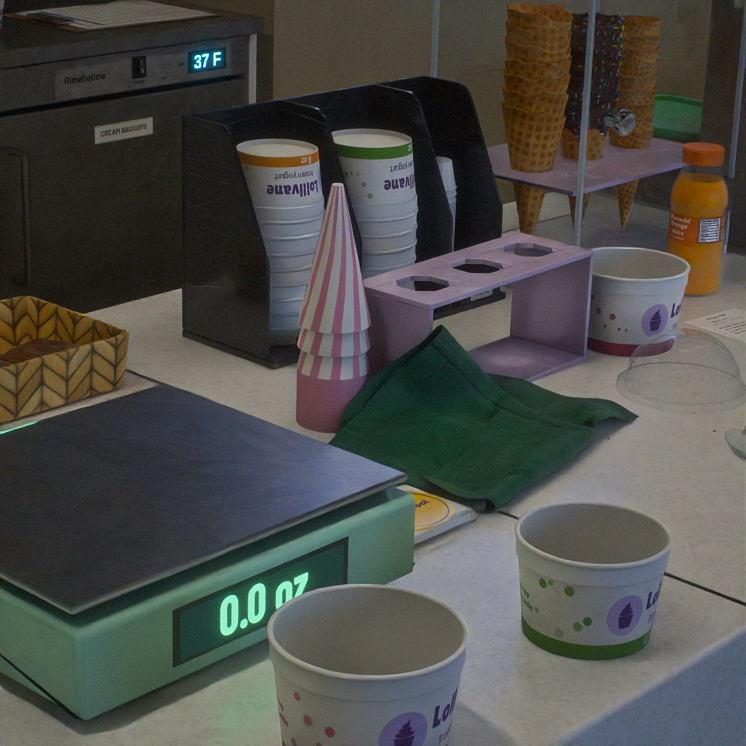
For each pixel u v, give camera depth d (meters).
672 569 1.282
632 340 1.702
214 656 1.117
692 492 1.412
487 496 1.356
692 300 1.884
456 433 1.471
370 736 0.985
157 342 1.709
